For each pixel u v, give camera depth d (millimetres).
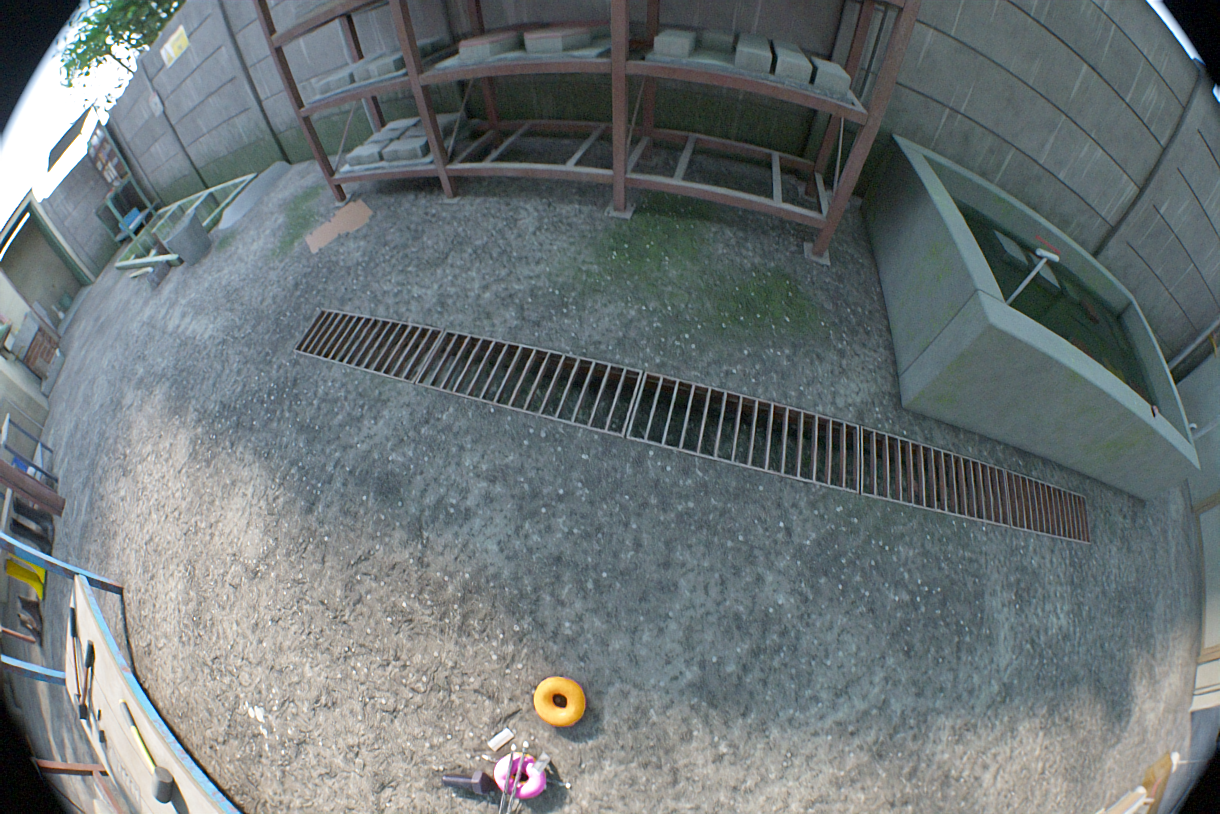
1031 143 807
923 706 593
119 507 735
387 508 828
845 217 1383
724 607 741
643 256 1208
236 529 770
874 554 777
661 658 695
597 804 546
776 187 1180
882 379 1001
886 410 953
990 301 631
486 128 1498
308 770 502
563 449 903
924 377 857
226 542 749
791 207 1120
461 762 575
